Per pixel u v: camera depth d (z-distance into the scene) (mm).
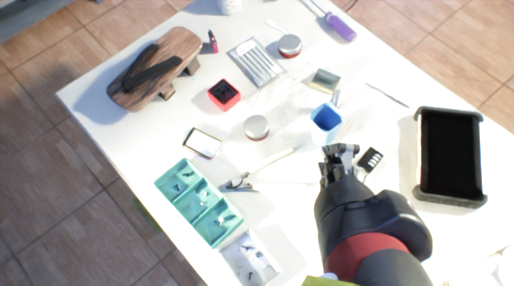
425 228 416
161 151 1047
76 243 1778
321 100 1092
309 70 1132
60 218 1826
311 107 1084
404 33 2172
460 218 952
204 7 1237
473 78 2045
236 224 934
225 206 977
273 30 1193
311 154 1029
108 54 2184
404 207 424
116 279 1711
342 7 2259
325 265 420
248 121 1039
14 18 2141
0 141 1992
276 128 1062
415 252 425
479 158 974
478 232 938
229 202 955
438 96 1084
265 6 1230
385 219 416
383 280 347
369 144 1034
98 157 1940
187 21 1217
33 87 2113
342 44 1164
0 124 2030
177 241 952
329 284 373
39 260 1755
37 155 1956
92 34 2241
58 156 1950
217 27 1204
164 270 1718
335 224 438
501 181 984
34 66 2166
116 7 2314
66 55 2189
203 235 950
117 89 1064
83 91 1128
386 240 402
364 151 1027
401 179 994
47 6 2168
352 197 472
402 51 2126
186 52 1105
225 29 1200
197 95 1111
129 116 1092
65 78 2129
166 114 1090
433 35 2159
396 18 2214
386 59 1137
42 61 2177
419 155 978
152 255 1745
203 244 946
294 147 1038
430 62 2092
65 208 1844
